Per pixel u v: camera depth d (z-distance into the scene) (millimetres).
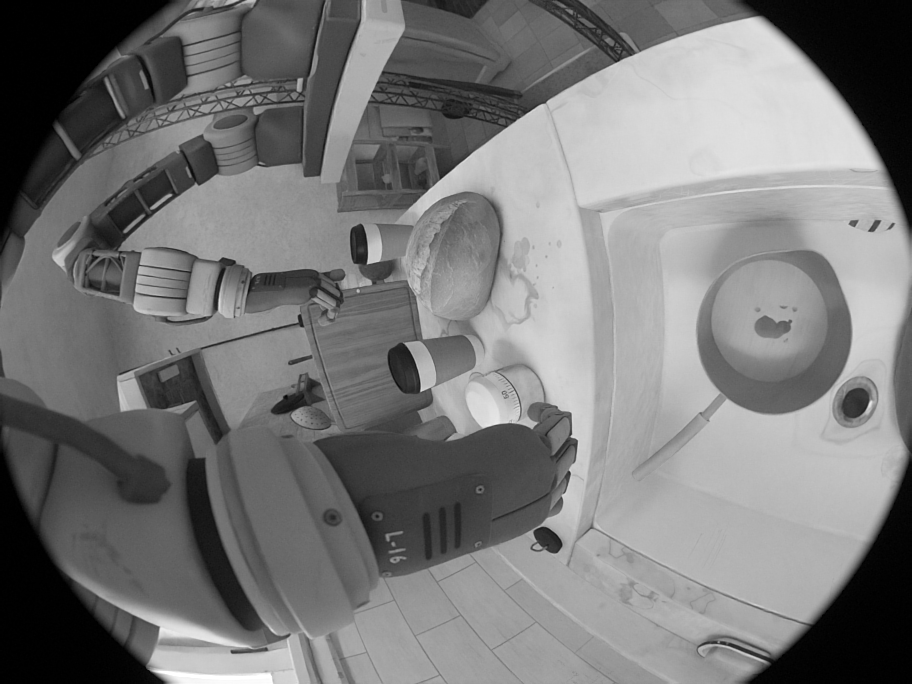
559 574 260
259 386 1432
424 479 66
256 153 338
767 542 109
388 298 438
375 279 508
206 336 1215
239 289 212
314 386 1429
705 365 195
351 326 416
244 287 216
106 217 137
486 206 217
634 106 91
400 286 444
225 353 1295
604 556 217
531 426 281
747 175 62
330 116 275
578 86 111
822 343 103
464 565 322
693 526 201
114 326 804
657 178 106
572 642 150
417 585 286
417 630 202
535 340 243
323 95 219
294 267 1466
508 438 86
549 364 235
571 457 115
